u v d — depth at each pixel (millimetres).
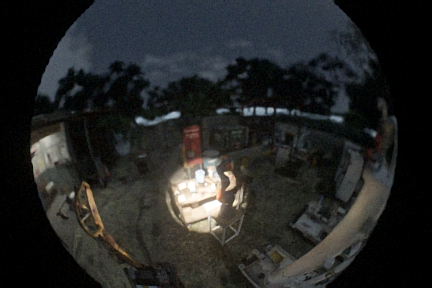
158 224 1834
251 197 2694
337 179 2006
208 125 4935
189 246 1429
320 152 3595
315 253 254
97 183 2618
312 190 2395
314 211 1399
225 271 932
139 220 1812
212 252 1324
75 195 250
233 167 3936
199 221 2042
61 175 1160
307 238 1109
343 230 153
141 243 1259
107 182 2856
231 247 1409
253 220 1973
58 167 1065
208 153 3538
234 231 1762
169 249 1300
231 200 1304
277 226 1678
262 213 2119
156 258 1038
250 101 5022
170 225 1867
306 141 3541
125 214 1849
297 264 338
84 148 3706
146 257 992
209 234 1719
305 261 283
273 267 618
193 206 2143
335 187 2010
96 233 269
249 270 790
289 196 2456
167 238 1536
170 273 635
